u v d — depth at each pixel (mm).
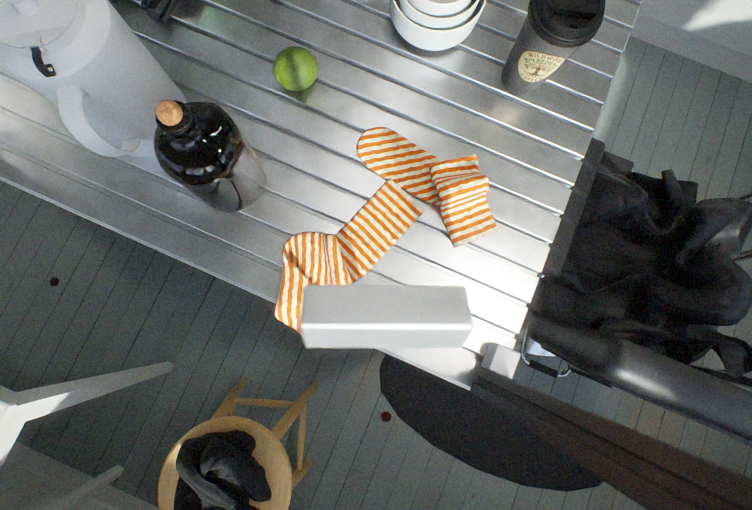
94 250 1467
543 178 608
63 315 1431
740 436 622
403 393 1403
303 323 191
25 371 1400
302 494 1357
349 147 610
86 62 412
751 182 1554
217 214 591
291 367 1418
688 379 598
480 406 1401
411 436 1391
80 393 926
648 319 945
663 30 1568
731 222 962
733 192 1547
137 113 509
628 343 615
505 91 629
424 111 621
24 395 791
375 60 633
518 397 431
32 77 408
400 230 586
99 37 413
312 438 1384
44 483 1245
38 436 1369
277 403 1177
